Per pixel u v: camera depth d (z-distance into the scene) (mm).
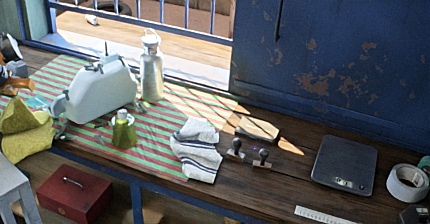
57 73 1513
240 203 1066
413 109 1209
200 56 1669
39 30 1721
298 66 1285
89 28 1829
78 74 1236
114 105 1329
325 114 1340
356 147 1242
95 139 1216
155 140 1243
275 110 1394
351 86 1251
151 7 4485
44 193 1629
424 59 1115
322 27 1186
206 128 1254
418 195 1076
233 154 1187
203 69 1589
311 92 1317
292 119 1368
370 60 1182
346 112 1299
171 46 1725
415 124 1232
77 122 1266
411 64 1138
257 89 1381
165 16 4307
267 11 1225
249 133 1272
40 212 1661
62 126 1267
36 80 1468
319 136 1305
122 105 1357
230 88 1428
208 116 1351
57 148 1253
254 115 1374
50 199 1619
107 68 1264
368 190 1098
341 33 1173
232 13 3521
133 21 1592
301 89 1325
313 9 1167
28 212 1162
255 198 1083
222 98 1438
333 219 1035
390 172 1190
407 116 1229
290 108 1379
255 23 1261
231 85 1419
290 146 1258
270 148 1246
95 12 1637
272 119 1362
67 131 1250
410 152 1265
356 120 1307
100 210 1677
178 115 1348
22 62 1468
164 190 1160
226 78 1546
